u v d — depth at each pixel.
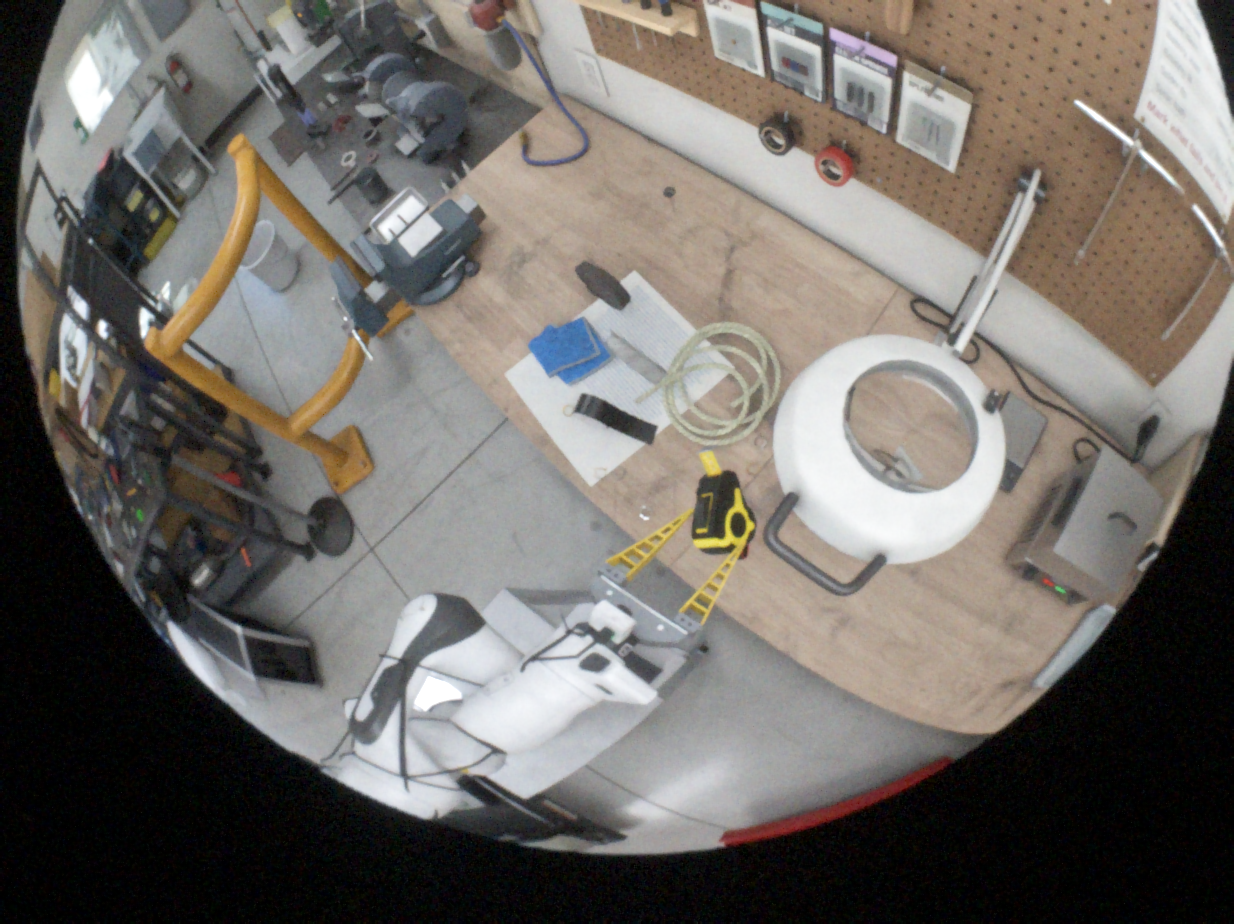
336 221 2.724
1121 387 0.576
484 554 1.654
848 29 0.617
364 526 1.769
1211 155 0.234
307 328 2.367
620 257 1.109
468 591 1.579
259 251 2.543
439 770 0.262
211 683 0.746
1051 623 0.471
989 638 0.525
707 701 1.222
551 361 0.988
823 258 1.011
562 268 1.123
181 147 3.497
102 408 1.228
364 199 1.535
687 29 0.830
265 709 1.100
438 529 1.730
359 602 1.578
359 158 1.653
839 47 0.634
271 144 3.391
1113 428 0.630
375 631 1.499
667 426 0.904
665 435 0.896
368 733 0.261
